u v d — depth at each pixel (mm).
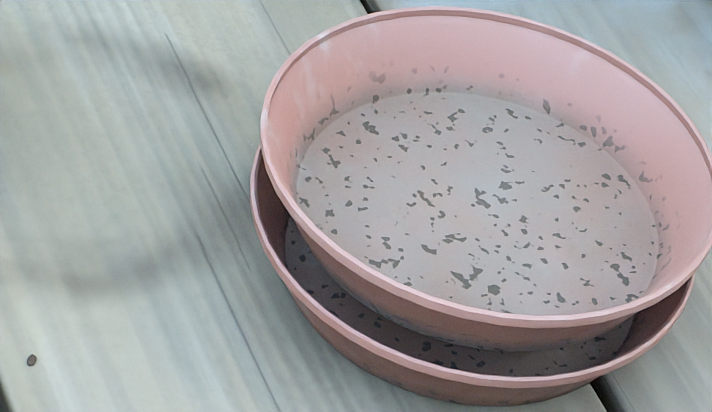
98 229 477
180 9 543
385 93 503
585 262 478
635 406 480
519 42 509
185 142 506
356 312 477
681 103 570
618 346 491
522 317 428
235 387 453
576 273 474
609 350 490
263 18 550
